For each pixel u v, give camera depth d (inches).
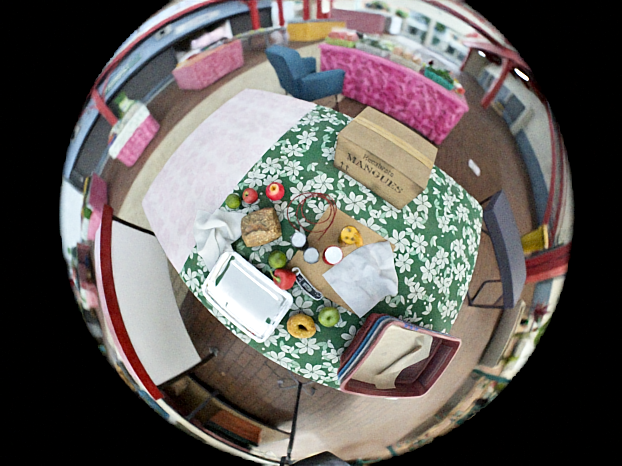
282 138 32.42
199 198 27.99
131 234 25.96
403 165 20.12
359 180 28.04
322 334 20.47
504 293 23.82
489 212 30.95
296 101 37.39
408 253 24.60
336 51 57.23
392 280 21.14
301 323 19.84
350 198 27.82
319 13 157.06
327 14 238.17
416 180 19.38
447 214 26.90
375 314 19.86
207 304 21.30
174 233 25.43
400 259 24.29
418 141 21.94
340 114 35.27
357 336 19.30
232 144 32.41
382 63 51.94
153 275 30.62
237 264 23.98
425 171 19.95
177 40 78.96
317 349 19.52
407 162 20.33
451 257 23.97
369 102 78.67
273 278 21.83
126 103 43.65
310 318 20.74
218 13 86.76
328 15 243.14
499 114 136.25
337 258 19.89
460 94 45.33
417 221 26.44
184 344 27.18
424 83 48.54
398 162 20.26
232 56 96.06
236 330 20.13
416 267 23.75
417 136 22.35
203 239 25.15
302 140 32.15
